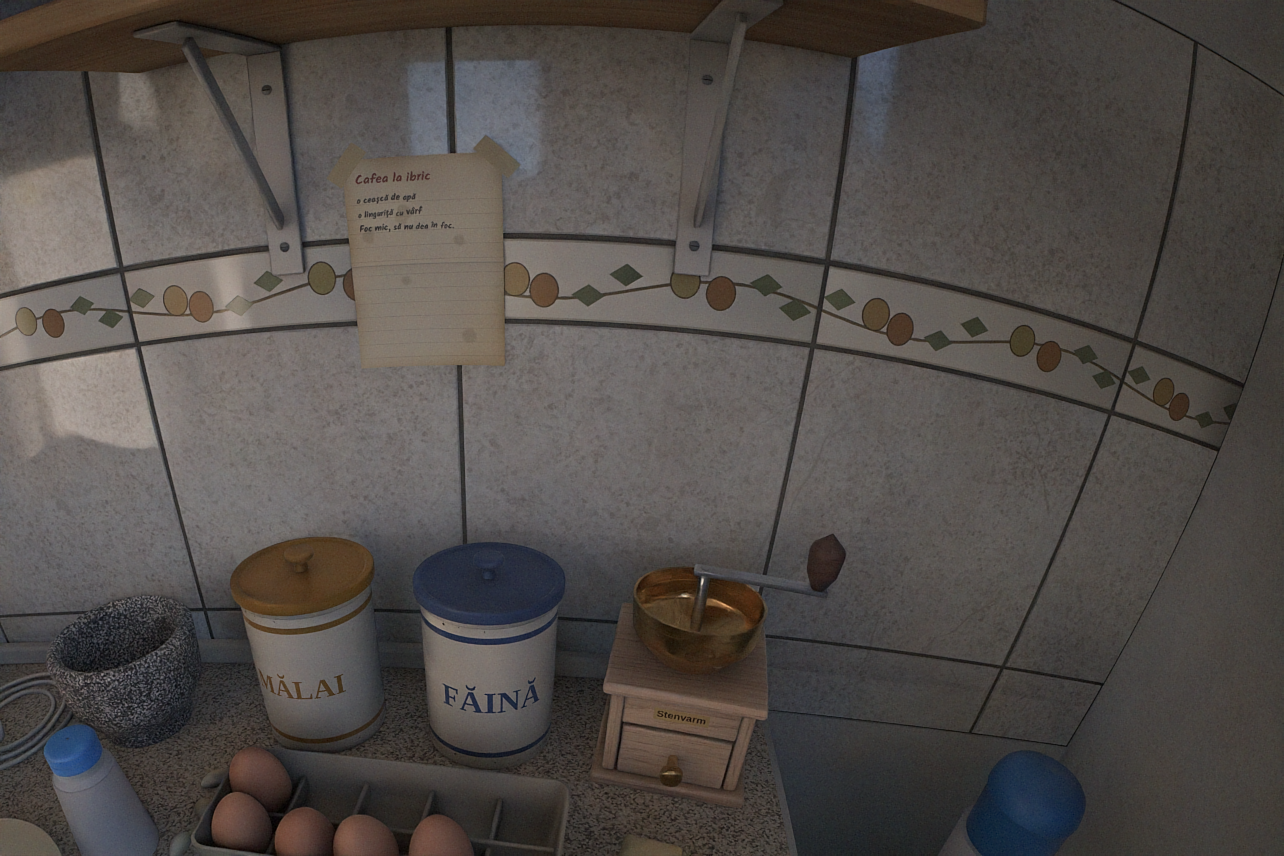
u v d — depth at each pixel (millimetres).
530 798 551
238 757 534
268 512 603
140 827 534
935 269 386
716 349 462
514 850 521
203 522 614
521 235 423
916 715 669
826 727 697
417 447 548
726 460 523
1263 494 373
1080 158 296
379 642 688
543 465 548
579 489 559
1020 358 414
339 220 423
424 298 460
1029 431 452
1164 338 366
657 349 469
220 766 616
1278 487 356
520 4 261
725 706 506
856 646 627
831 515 540
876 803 760
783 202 378
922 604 582
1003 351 414
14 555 651
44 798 599
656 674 526
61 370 512
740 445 512
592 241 418
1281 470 349
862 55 292
